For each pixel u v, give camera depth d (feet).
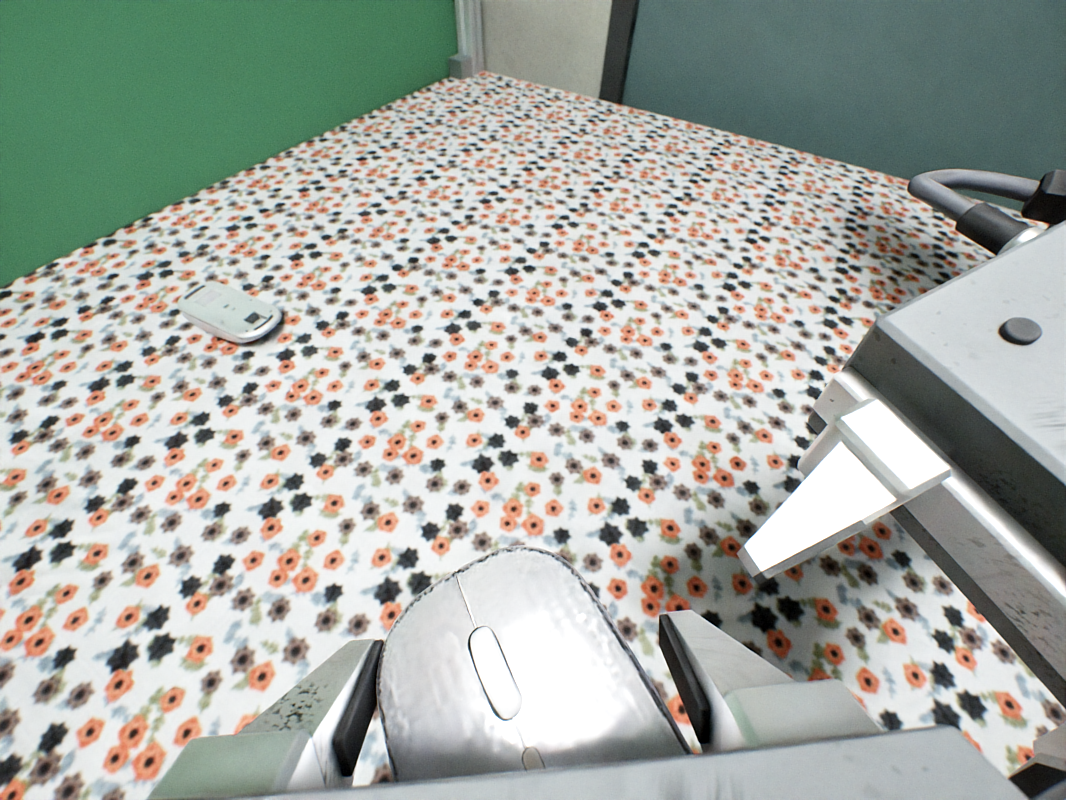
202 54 1.832
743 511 1.174
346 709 0.280
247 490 1.154
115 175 1.757
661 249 1.902
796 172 2.416
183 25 1.735
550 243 1.895
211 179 2.076
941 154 2.633
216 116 1.979
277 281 1.674
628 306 1.663
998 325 0.279
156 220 1.897
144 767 0.806
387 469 1.208
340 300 1.621
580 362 1.479
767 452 1.290
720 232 2.005
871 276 1.849
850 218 2.137
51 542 1.049
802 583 1.064
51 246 1.677
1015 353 0.268
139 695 0.874
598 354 1.505
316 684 0.284
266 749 0.219
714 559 1.092
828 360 1.532
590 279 1.754
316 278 1.693
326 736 0.252
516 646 0.298
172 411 1.295
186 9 1.721
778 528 0.309
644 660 0.952
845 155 2.877
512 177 2.241
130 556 1.038
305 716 0.254
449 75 3.112
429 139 2.477
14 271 1.614
